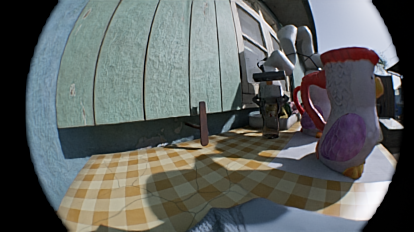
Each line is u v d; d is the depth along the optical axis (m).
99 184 0.076
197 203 0.096
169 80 0.225
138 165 0.168
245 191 0.113
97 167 0.113
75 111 0.084
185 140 0.360
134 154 0.213
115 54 0.138
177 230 0.054
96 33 0.093
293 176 0.118
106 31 0.110
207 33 0.295
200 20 0.274
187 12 0.240
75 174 0.092
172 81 0.230
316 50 2.060
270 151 0.221
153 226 0.052
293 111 0.662
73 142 0.115
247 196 0.103
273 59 0.405
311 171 0.111
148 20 0.172
